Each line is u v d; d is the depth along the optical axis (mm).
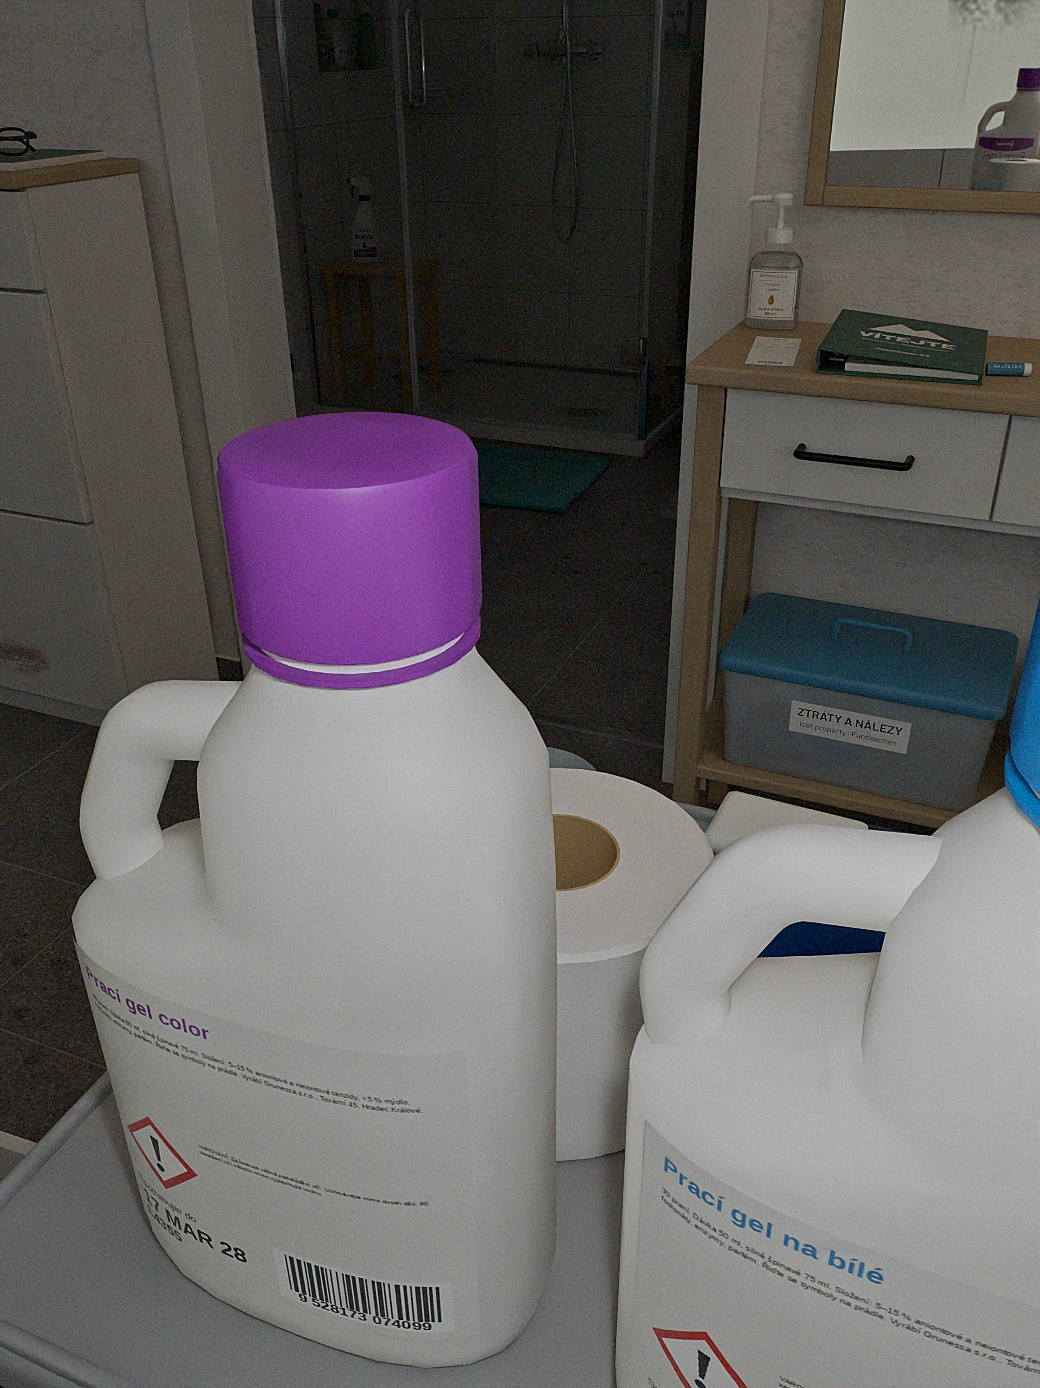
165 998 298
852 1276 240
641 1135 270
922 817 1598
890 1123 229
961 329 1489
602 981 374
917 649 1629
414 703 251
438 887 256
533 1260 342
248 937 277
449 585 244
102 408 1940
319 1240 324
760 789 1680
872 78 1445
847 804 1635
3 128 1800
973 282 1518
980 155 1438
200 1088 310
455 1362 346
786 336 1539
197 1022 296
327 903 262
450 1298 327
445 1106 289
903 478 1396
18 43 1907
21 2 1871
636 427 3791
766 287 1539
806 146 1522
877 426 1380
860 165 1495
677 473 3513
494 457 3639
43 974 1656
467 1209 310
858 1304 243
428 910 258
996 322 1529
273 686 254
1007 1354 232
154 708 293
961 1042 210
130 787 308
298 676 245
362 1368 352
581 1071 392
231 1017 290
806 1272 246
